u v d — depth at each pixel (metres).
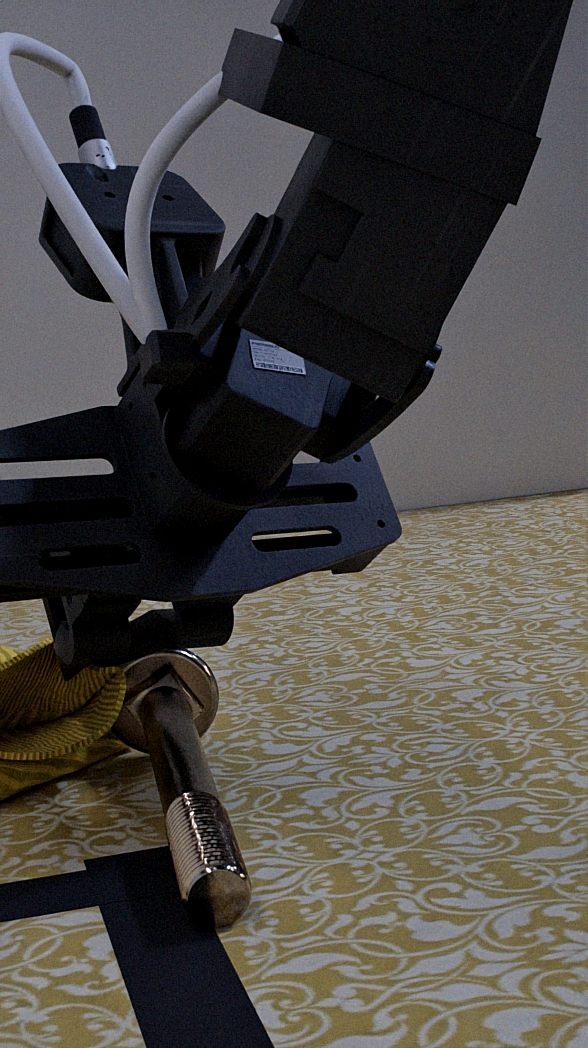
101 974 0.385
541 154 1.020
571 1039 0.336
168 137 0.385
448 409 1.029
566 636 0.677
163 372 0.391
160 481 0.444
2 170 0.930
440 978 0.369
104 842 0.475
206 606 0.492
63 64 0.495
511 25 0.351
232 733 0.575
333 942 0.393
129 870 0.450
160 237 0.460
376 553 0.502
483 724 0.562
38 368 0.953
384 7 0.346
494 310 1.027
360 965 0.379
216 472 0.430
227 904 0.405
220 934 0.403
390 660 0.660
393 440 1.021
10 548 0.429
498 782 0.501
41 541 0.434
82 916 0.421
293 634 0.719
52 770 0.527
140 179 0.386
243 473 0.428
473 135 0.356
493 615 0.725
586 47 1.017
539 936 0.387
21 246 0.939
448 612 0.738
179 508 0.439
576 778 0.499
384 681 0.629
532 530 0.928
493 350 1.031
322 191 0.357
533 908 0.404
